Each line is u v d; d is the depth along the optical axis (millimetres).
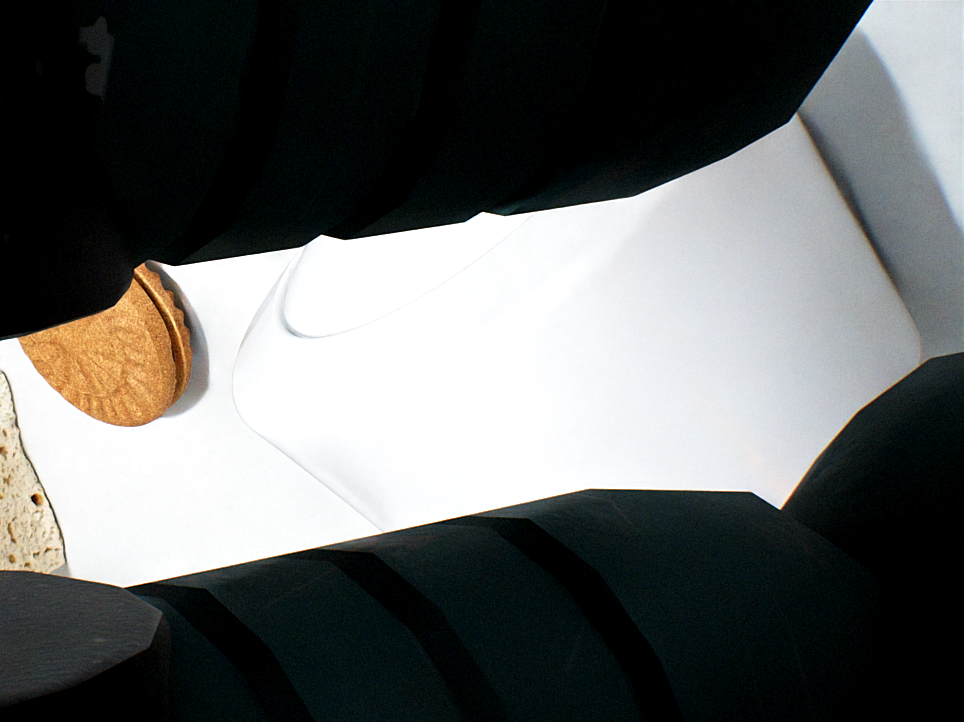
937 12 417
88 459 623
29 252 87
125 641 93
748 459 399
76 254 89
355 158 96
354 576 105
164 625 97
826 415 403
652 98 101
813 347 402
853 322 408
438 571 104
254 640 99
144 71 89
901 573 115
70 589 102
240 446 586
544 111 98
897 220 445
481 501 403
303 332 422
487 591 103
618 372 389
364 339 403
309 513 585
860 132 439
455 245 400
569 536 107
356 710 97
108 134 90
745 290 394
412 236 406
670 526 108
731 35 101
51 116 88
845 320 407
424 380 390
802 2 102
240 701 96
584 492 114
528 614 102
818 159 417
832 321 405
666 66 100
